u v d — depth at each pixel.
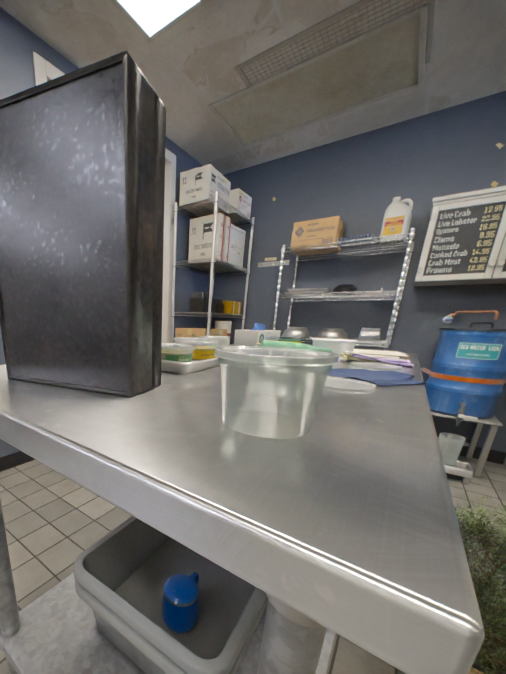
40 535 1.381
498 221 1.823
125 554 0.795
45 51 1.662
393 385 0.546
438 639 0.115
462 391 1.997
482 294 2.136
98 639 0.703
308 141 2.479
